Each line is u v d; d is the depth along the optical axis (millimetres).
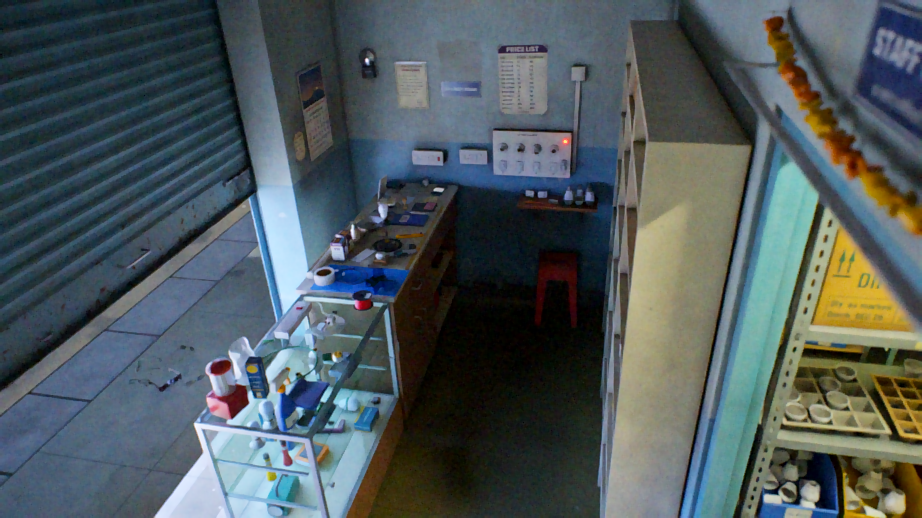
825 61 1035
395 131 4081
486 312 4389
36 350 2200
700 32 2408
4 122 2032
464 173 4126
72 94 2286
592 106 3735
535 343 4051
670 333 1742
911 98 737
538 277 4053
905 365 1882
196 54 2967
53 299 2256
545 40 3605
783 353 1580
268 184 3482
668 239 1604
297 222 3568
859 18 909
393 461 3207
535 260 4340
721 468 1771
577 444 3266
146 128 2673
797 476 1919
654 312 1720
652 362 1803
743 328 1534
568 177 3941
